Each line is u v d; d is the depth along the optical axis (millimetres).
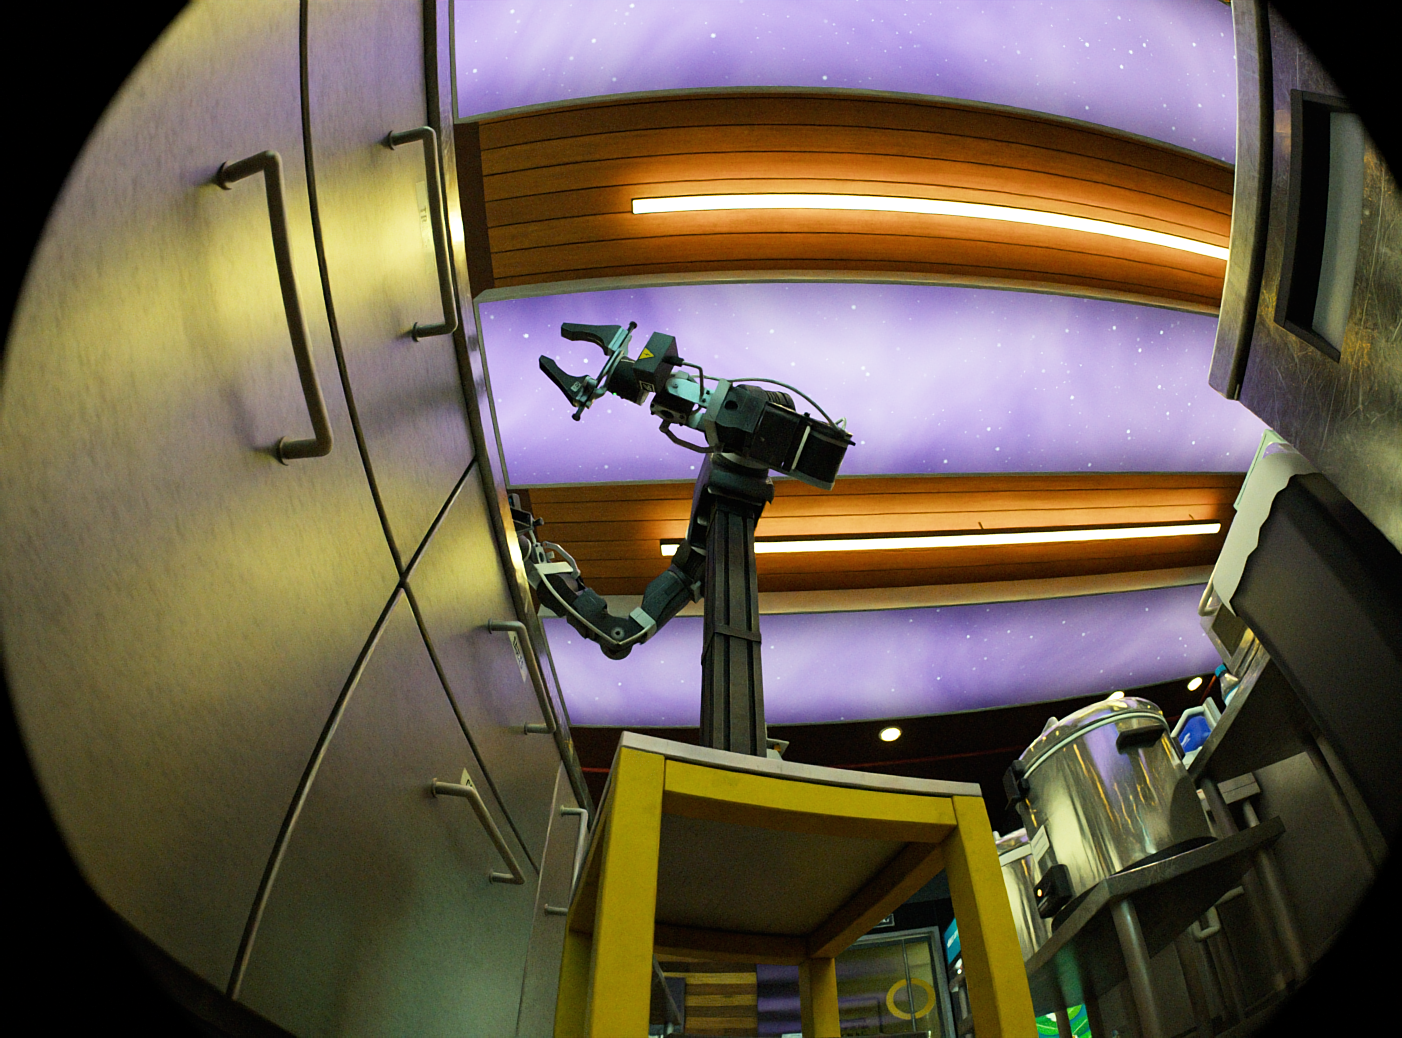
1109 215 2509
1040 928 1172
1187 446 2837
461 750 680
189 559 289
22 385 151
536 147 2407
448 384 694
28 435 159
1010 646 3519
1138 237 2411
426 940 506
